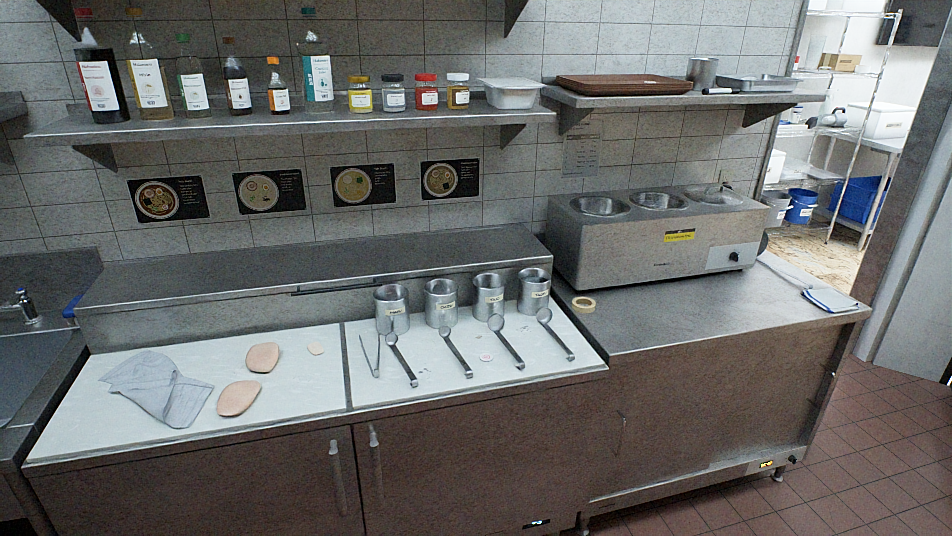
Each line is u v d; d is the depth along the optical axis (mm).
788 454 1993
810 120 3884
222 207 1653
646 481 1823
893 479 2130
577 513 1811
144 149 1518
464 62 1665
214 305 1472
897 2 3944
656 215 1731
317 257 1672
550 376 1389
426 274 1613
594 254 1700
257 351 1402
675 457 1809
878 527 1924
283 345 1475
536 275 1682
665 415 1691
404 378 1353
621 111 1891
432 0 1559
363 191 1755
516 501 1567
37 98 1389
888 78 4353
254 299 1498
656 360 1565
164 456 1162
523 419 1422
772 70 1990
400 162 1749
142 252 1644
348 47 1553
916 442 2320
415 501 1447
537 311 1579
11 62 1338
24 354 1523
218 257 1660
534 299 1609
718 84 1840
